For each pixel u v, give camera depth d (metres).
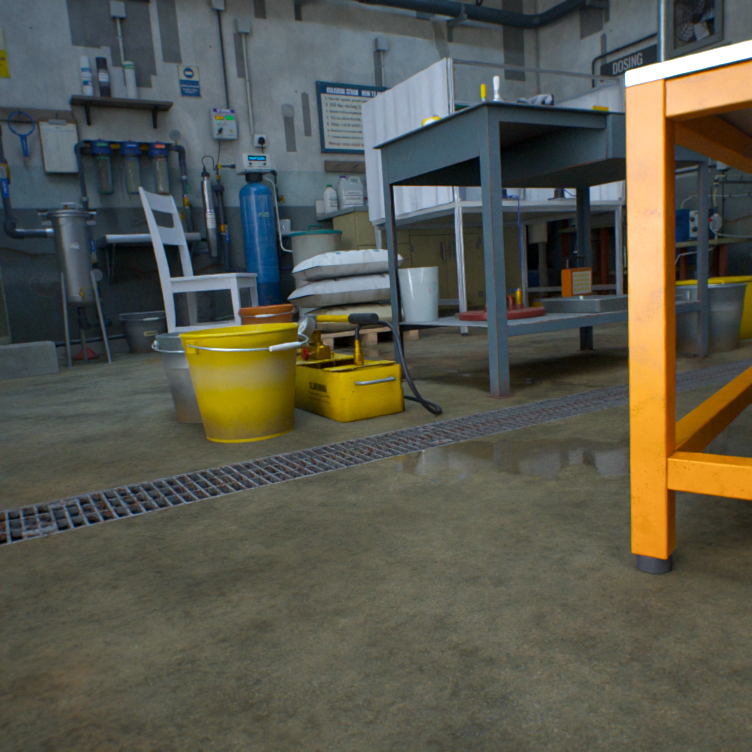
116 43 4.364
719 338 2.461
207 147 4.724
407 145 2.117
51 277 4.302
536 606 0.711
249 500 1.140
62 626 0.743
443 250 5.055
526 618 0.688
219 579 0.835
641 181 0.702
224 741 0.533
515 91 6.061
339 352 3.485
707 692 0.550
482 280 5.315
